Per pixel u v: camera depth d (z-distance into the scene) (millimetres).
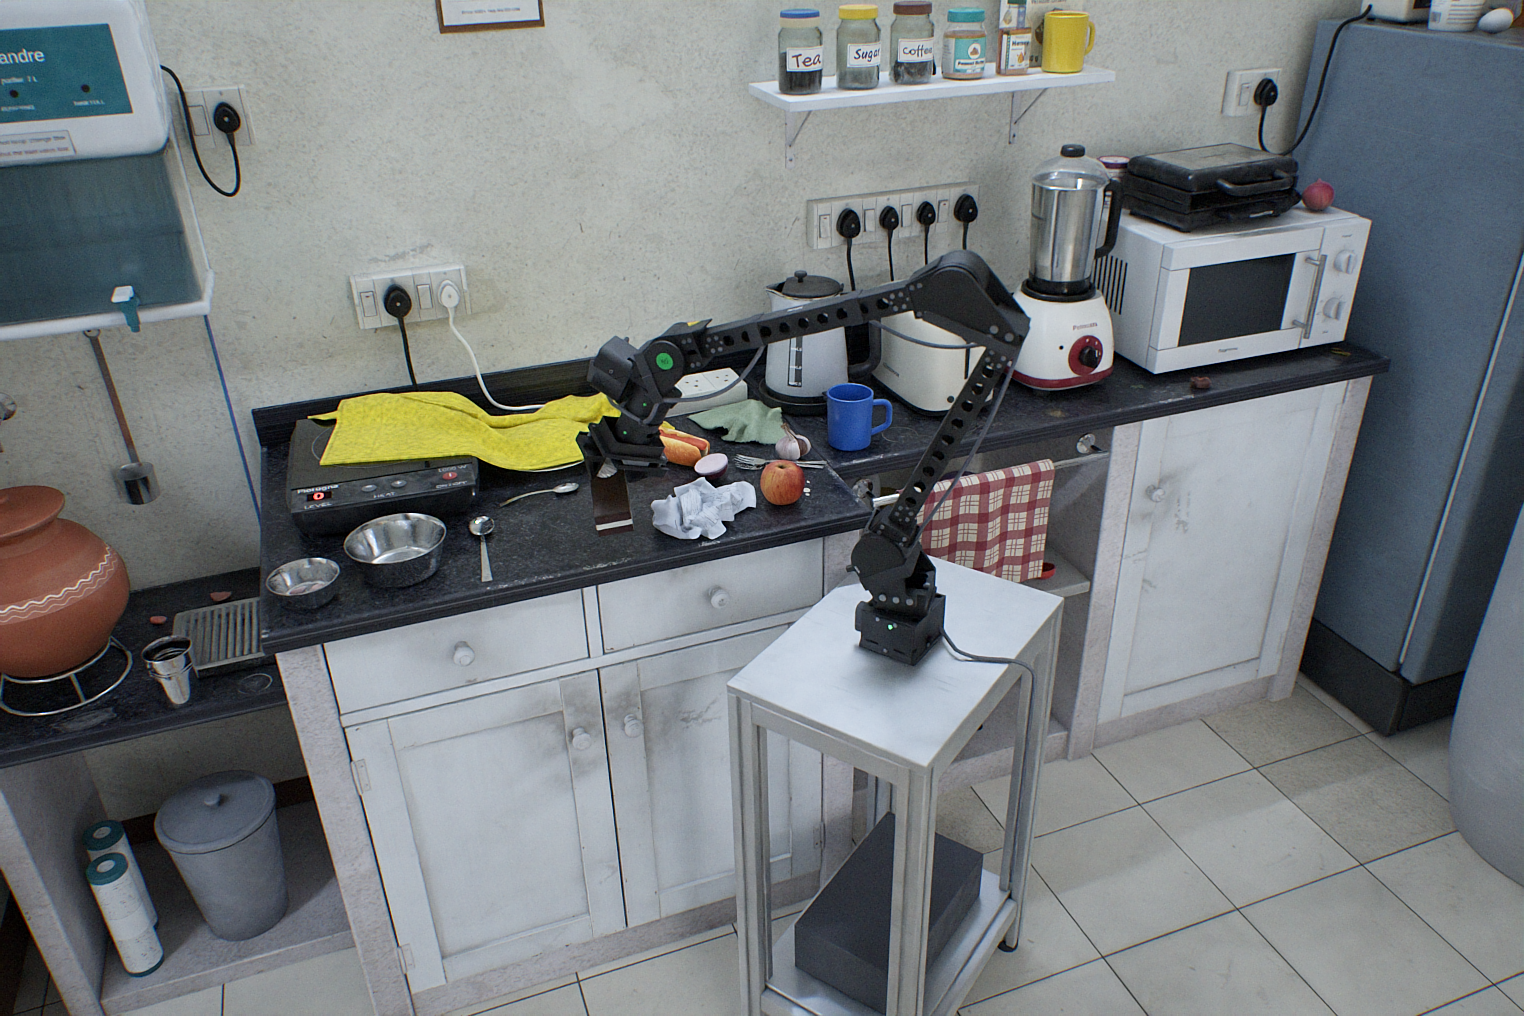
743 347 1530
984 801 2464
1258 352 2292
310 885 2241
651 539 1753
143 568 2100
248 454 2073
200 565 2134
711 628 1851
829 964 1866
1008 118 2303
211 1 1747
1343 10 2467
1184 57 2382
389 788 1764
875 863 1987
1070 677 2484
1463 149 2144
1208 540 2410
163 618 2005
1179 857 2316
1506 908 2188
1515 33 2149
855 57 1967
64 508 2004
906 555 1584
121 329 1907
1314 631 2732
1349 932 2147
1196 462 2295
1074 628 2432
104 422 1963
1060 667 2515
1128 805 2445
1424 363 2310
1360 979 2058
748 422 2100
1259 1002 2022
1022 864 2005
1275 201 2225
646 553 1718
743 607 1846
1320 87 2395
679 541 1746
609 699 1835
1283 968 2082
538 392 2202
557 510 1838
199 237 1844
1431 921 2165
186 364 1968
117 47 1551
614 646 1792
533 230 2072
